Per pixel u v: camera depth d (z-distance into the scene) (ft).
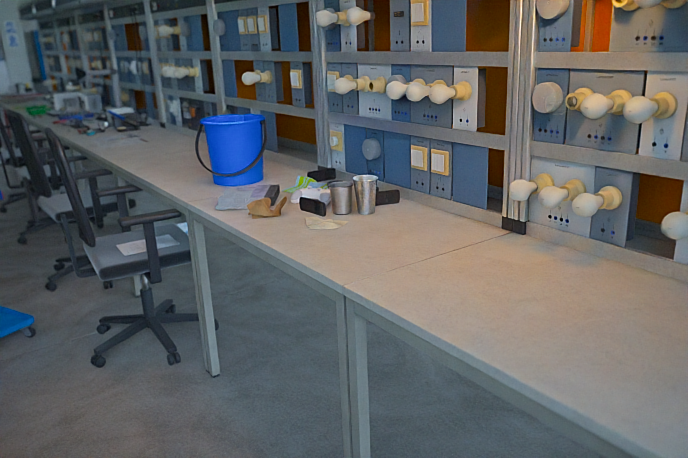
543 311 4.322
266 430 7.134
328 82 8.120
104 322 9.551
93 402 7.835
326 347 8.957
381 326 4.592
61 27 20.727
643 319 4.146
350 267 5.280
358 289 4.823
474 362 3.791
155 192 8.662
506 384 3.598
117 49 15.946
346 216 6.743
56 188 13.740
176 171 9.404
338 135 8.229
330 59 8.013
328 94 8.304
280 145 11.235
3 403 7.897
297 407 7.548
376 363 8.469
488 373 3.706
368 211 6.745
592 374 3.526
